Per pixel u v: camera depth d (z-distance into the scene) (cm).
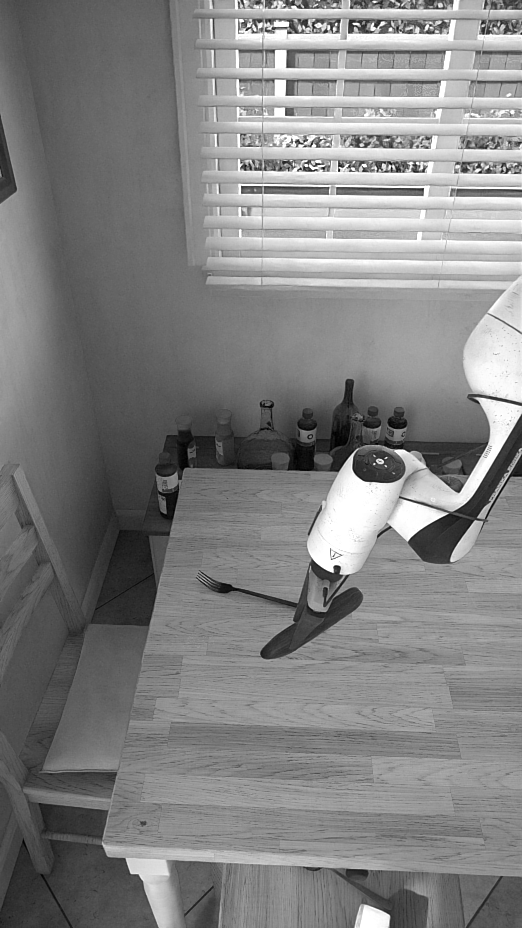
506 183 151.8
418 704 103.4
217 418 192.1
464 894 147.1
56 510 177.7
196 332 191.7
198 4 139.8
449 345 190.9
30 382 156.9
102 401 208.9
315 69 142.5
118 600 216.4
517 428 78.3
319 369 197.9
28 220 153.0
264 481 149.1
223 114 158.7
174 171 163.4
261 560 128.9
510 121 158.4
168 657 110.5
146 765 95.3
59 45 147.2
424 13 133.1
